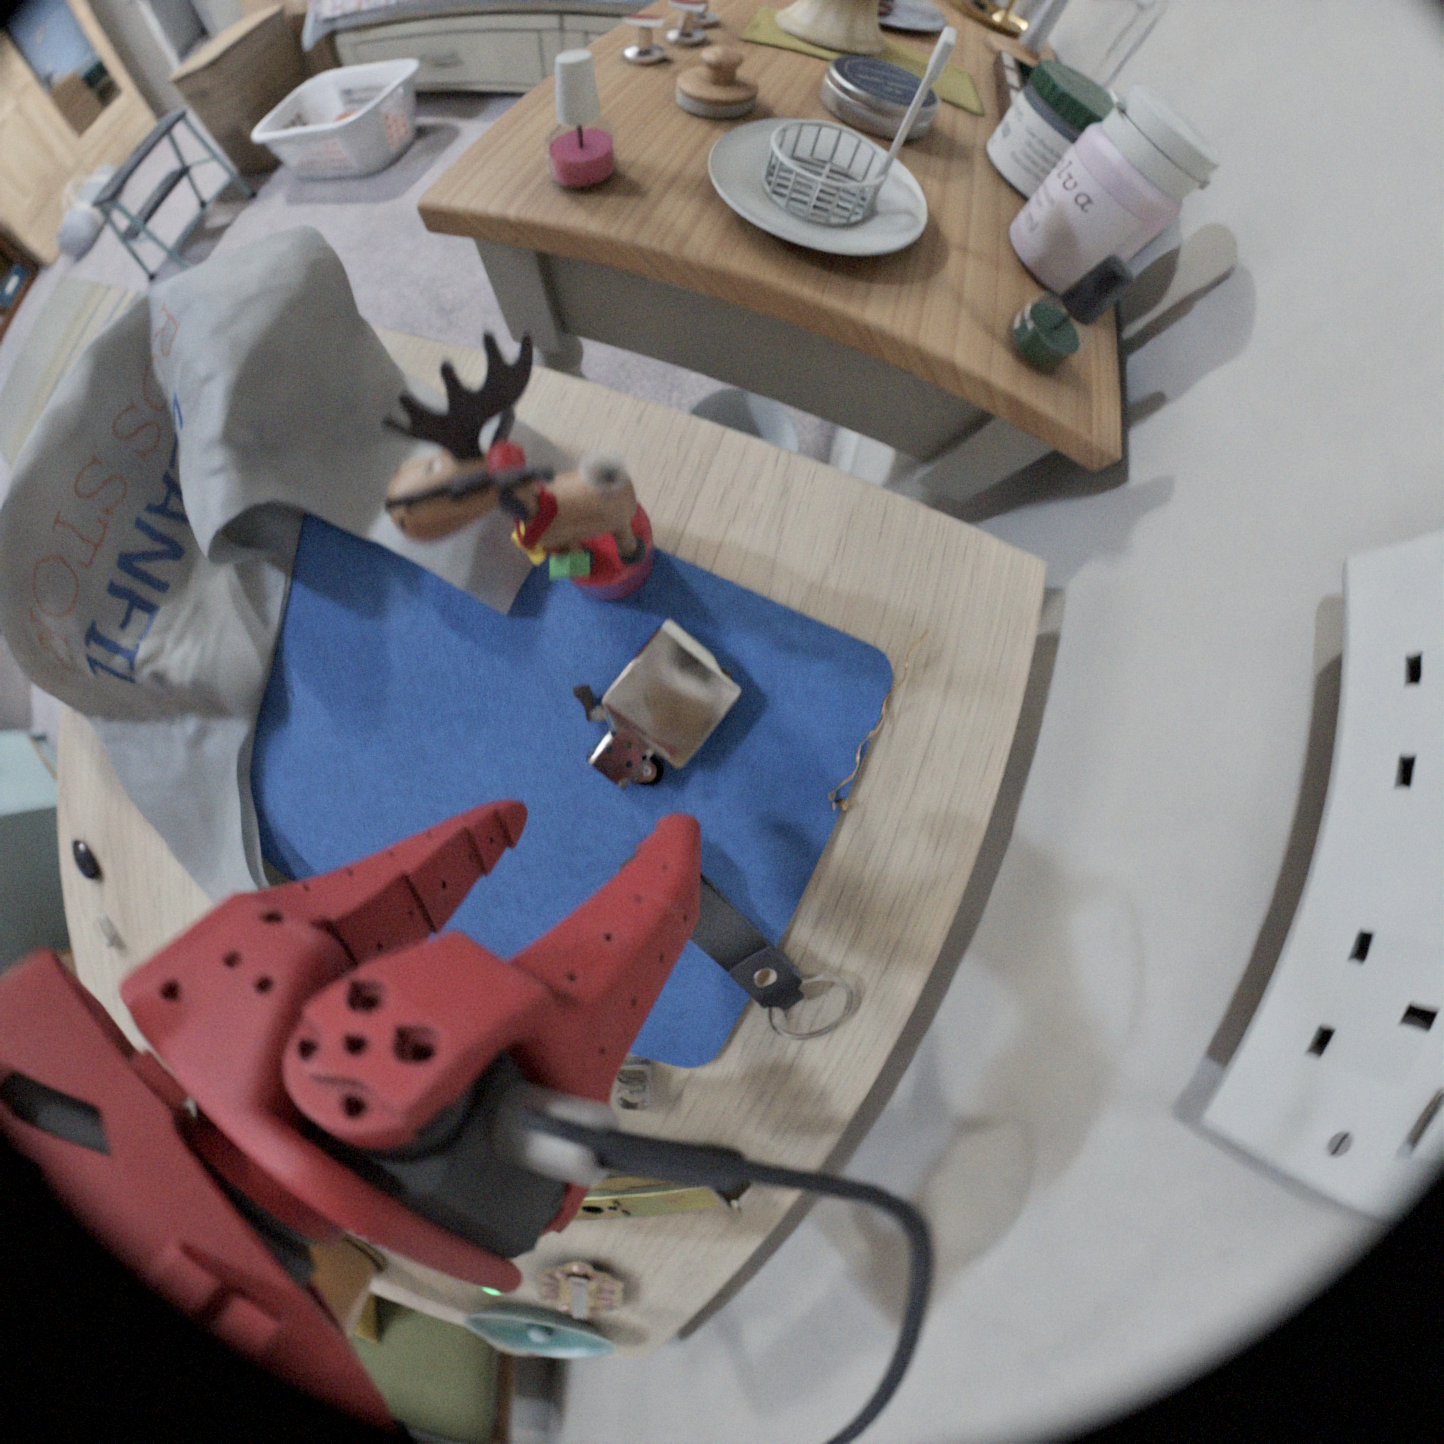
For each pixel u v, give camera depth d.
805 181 0.186
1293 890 0.072
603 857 0.163
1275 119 0.090
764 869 0.170
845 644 0.188
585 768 0.168
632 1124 0.143
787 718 0.180
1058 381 0.194
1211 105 0.132
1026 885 0.188
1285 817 0.086
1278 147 0.095
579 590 0.173
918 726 0.190
